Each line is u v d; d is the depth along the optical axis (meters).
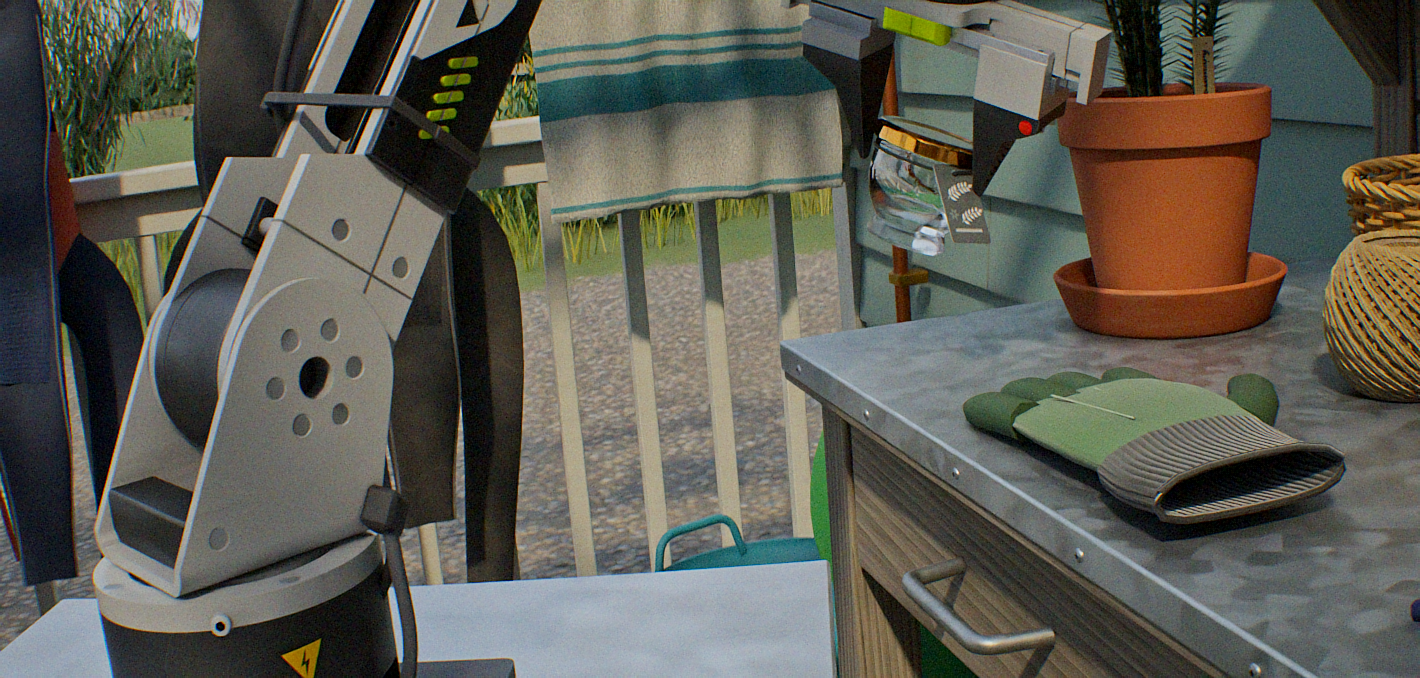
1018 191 1.747
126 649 0.403
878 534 0.853
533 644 0.568
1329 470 0.531
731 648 0.549
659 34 2.043
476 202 2.071
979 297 1.923
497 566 2.139
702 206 2.253
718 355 2.297
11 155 1.796
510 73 0.468
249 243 0.457
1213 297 0.813
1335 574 0.474
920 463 0.706
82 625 0.615
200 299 0.431
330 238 0.426
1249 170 0.831
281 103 0.468
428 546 2.213
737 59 2.058
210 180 1.866
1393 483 0.554
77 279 1.916
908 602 0.815
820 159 2.136
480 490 2.116
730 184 2.088
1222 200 0.823
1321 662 0.412
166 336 0.434
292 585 0.403
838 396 0.819
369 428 0.435
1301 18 1.173
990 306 1.891
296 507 0.417
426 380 1.979
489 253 2.083
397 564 0.434
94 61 8.988
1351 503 0.538
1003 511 0.614
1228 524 0.533
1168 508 0.530
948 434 0.688
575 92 2.017
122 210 2.004
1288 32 1.192
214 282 0.437
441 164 0.450
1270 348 0.789
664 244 7.841
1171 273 0.836
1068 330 0.880
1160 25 0.826
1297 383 0.713
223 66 1.856
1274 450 0.518
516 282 2.105
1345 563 0.482
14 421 1.831
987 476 0.627
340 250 0.429
